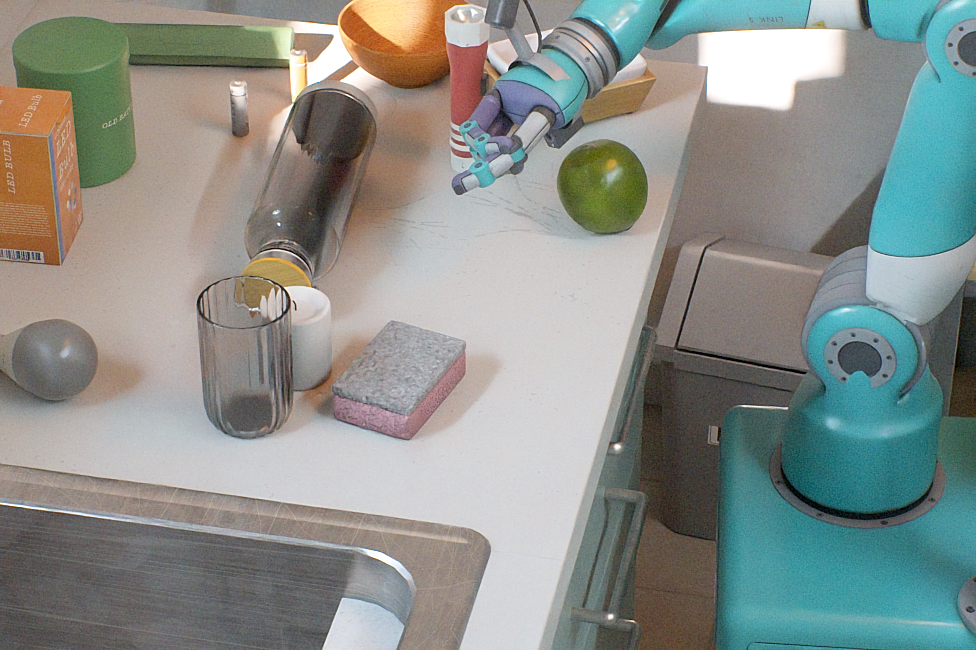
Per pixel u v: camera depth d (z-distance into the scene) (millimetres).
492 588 1825
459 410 1985
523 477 1922
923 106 2111
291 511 1883
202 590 1900
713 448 3199
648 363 2226
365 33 2385
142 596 1914
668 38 2150
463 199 2216
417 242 2164
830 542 2285
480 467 1931
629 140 2292
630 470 2547
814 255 3268
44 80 2168
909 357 2220
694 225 3353
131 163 2246
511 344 2052
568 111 2080
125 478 1919
